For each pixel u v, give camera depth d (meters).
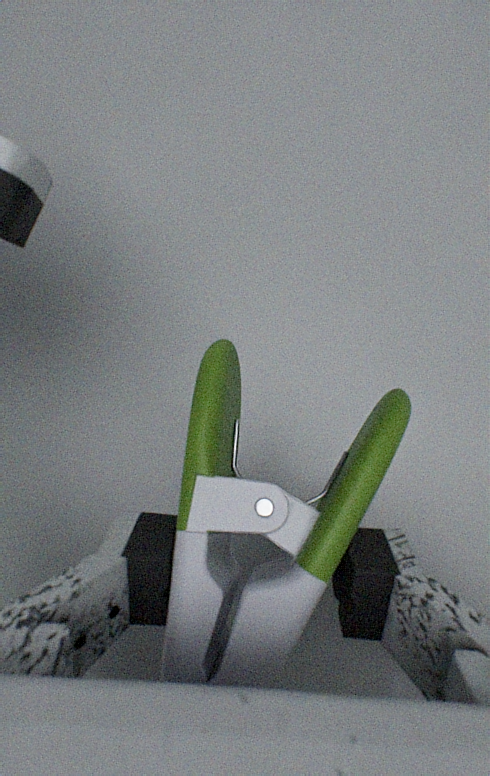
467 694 0.062
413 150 0.220
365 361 0.205
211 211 0.224
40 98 0.243
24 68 0.247
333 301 0.211
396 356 0.204
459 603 0.077
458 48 0.226
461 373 0.201
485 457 0.194
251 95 0.232
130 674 0.193
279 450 0.202
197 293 0.217
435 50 0.227
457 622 0.073
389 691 0.183
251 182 0.224
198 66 0.238
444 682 0.076
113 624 0.084
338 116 0.226
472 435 0.196
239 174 0.226
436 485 0.194
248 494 0.086
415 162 0.218
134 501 0.204
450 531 0.191
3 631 0.065
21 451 0.213
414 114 0.223
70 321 0.221
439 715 0.051
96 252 0.226
